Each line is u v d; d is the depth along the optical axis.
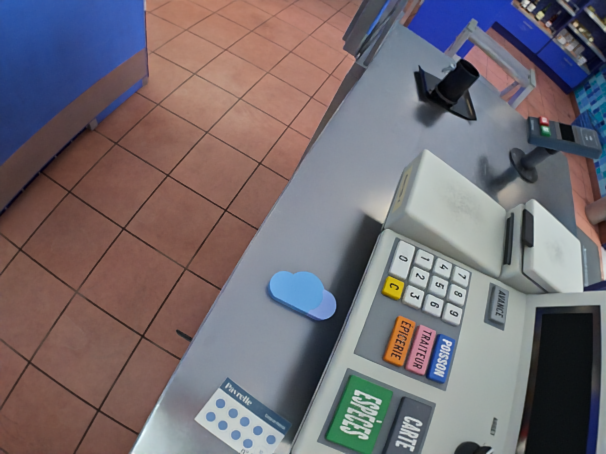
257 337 0.338
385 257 0.338
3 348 0.840
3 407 0.774
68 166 1.157
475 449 0.245
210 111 1.506
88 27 0.859
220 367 0.312
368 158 0.495
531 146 0.739
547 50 3.535
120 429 0.897
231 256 1.272
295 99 1.731
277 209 0.405
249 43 1.805
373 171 0.487
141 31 1.120
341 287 0.394
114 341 1.000
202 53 1.646
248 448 0.288
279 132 1.597
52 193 1.095
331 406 0.260
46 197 1.080
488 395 0.278
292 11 2.111
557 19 3.376
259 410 0.306
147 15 1.634
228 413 0.295
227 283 0.349
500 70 3.082
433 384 0.278
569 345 0.270
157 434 0.266
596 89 3.358
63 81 0.902
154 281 1.129
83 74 0.973
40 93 0.835
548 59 3.619
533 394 0.266
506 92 1.500
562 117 3.335
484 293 0.333
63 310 0.969
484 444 0.254
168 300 1.123
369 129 0.523
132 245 1.147
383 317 0.305
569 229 0.659
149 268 1.140
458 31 2.090
